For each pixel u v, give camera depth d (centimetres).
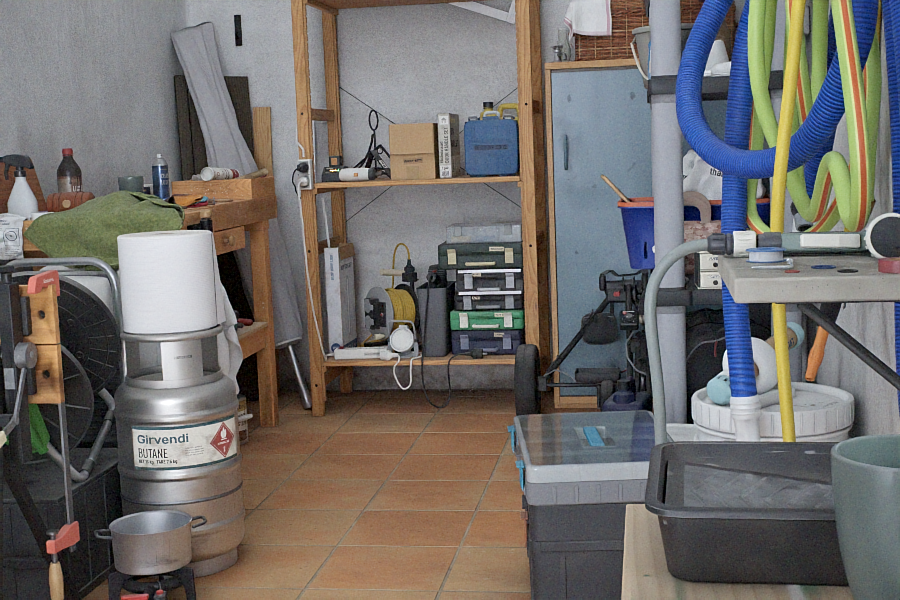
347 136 531.4
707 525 78.6
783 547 78.1
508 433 453.0
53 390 268.1
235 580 308.9
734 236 173.2
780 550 78.2
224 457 312.3
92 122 442.0
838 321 302.1
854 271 150.5
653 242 390.2
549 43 514.1
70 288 312.3
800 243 167.9
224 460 312.3
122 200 358.0
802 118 231.7
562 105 477.6
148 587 284.9
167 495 306.3
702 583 79.9
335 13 517.5
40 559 280.6
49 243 355.9
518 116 469.0
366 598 293.1
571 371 489.9
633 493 255.5
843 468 68.7
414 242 532.7
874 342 251.9
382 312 505.0
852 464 68.0
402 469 408.6
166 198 430.1
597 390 447.5
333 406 512.3
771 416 258.5
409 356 493.0
